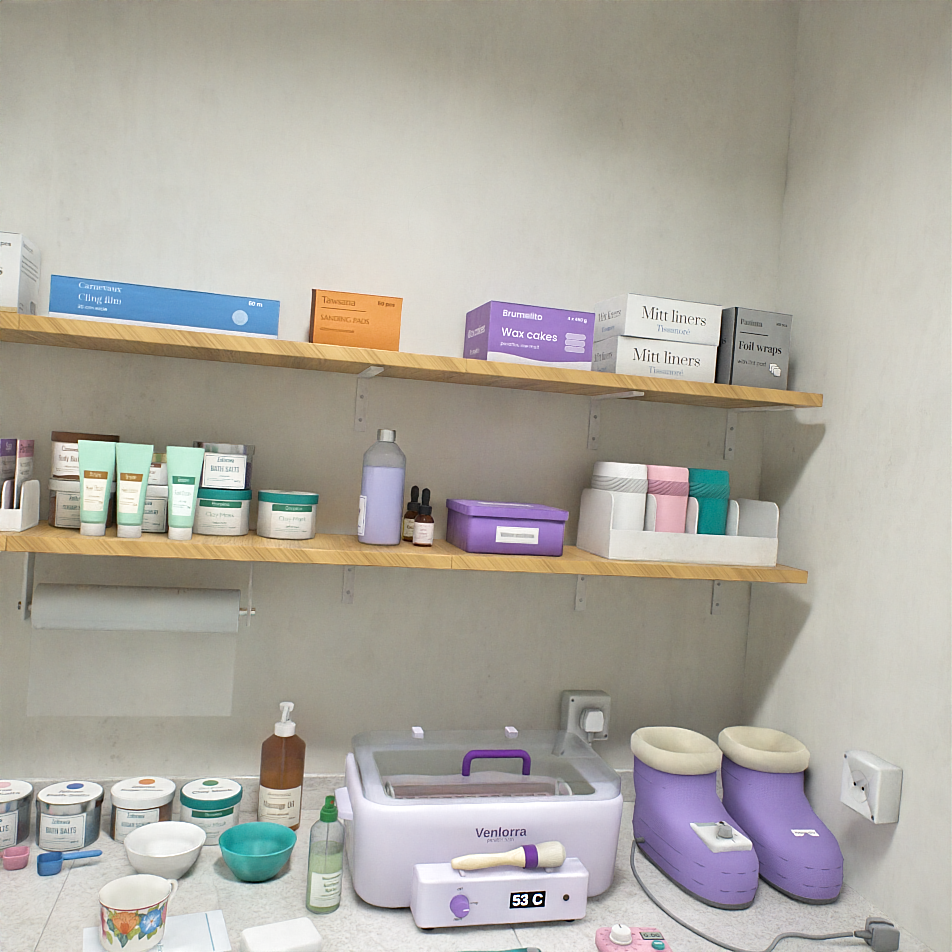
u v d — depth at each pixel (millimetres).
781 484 1626
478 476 1562
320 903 1172
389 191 1501
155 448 1431
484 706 1584
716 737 1698
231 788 1394
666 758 1387
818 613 1495
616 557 1427
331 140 1474
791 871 1308
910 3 1372
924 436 1283
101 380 1407
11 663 1394
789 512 1595
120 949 1045
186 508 1263
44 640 1404
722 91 1639
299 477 1488
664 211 1622
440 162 1520
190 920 1136
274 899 1206
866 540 1390
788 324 1520
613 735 1647
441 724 1567
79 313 1205
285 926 1088
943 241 1271
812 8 1628
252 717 1487
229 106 1433
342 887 1252
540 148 1561
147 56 1401
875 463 1381
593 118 1581
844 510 1446
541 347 1396
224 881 1244
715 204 1646
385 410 1517
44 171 1373
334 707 1520
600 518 1468
